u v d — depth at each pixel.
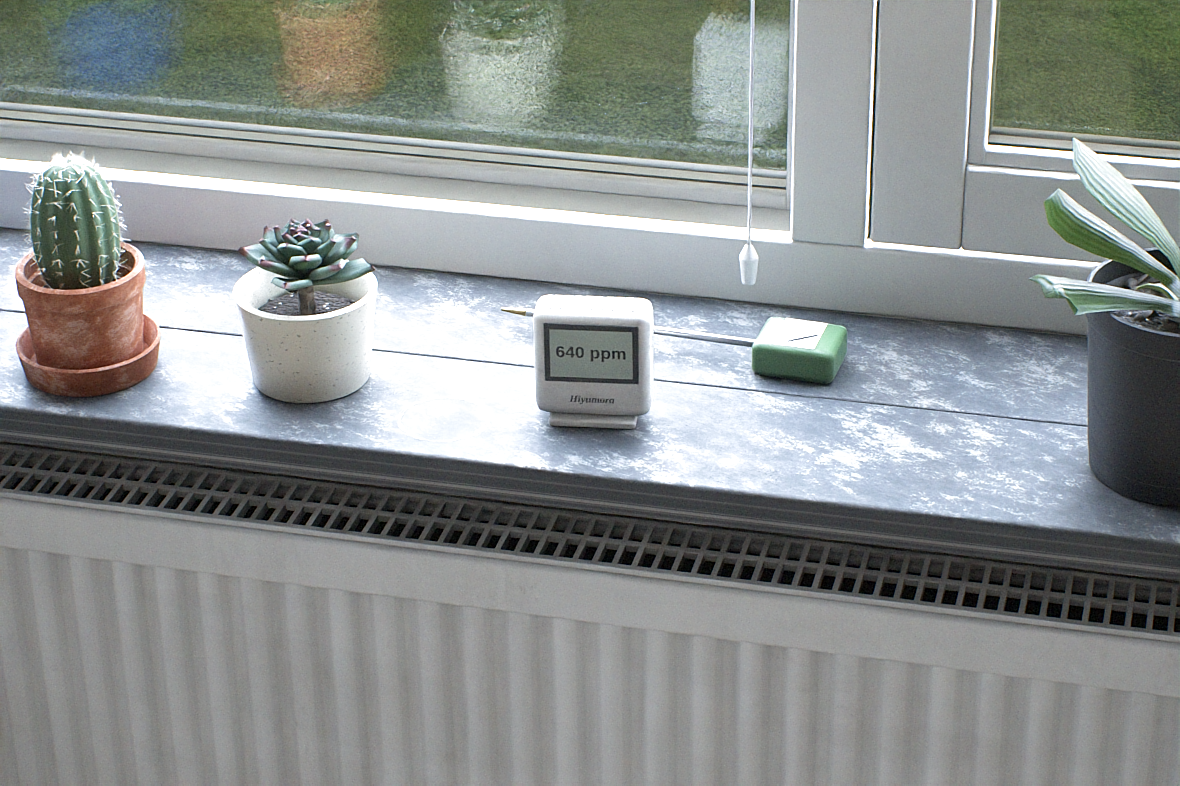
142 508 1.923
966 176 1.905
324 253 1.839
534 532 1.887
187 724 2.004
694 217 2.000
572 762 1.931
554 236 2.007
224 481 1.961
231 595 1.942
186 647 1.972
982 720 1.827
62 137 2.134
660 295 2.005
